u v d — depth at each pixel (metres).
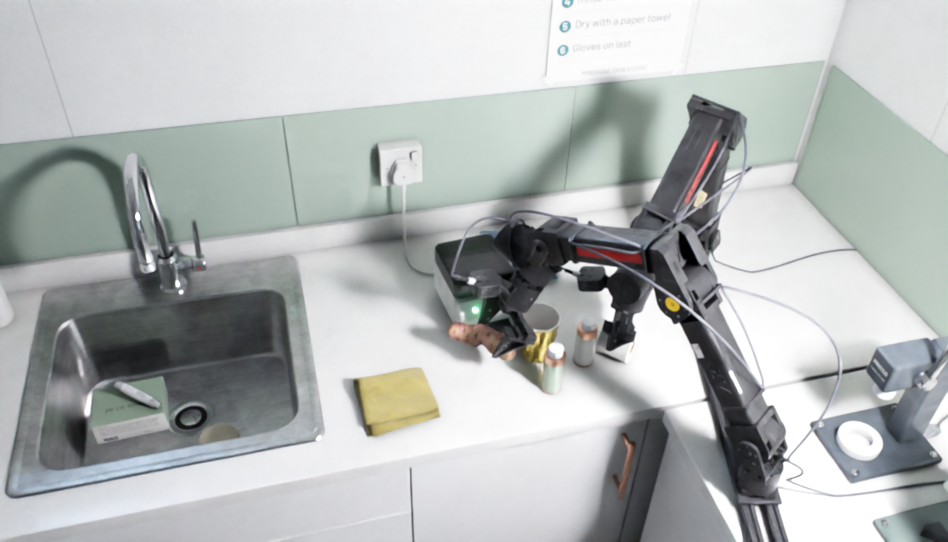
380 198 1.785
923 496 1.378
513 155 1.809
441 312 1.673
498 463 1.514
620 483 1.629
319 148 1.669
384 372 1.543
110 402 1.617
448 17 1.573
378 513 1.510
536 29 1.639
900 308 1.735
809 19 1.801
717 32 1.758
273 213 1.736
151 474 1.354
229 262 1.766
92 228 1.643
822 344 1.644
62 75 1.446
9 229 1.596
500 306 1.471
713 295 1.248
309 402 1.479
